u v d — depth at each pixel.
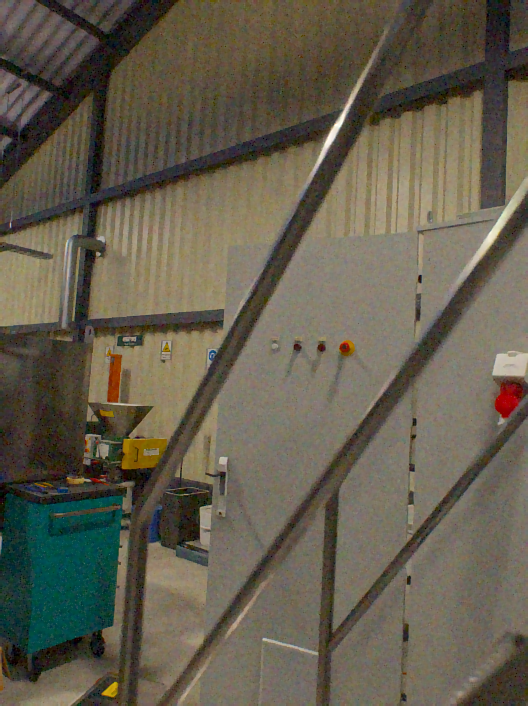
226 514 2.221
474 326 1.835
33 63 7.531
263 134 5.556
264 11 5.773
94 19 7.043
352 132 0.783
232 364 0.902
